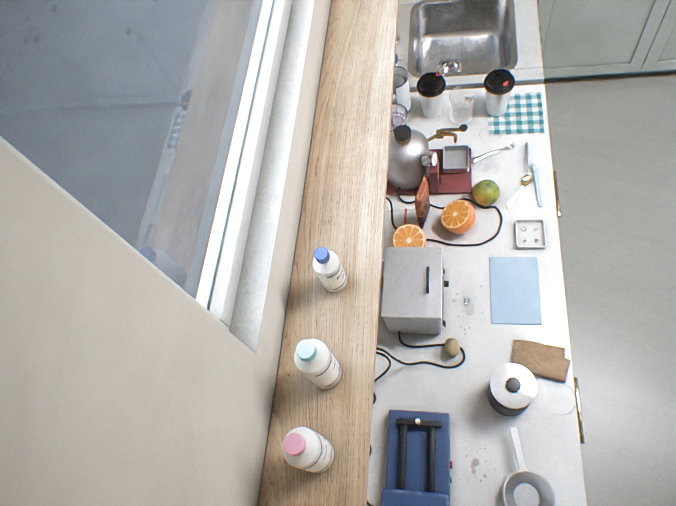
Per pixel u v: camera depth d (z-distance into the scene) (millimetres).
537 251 1493
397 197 1659
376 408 1381
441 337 1434
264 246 902
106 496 464
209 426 660
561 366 1331
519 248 1501
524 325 1407
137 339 508
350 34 1252
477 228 1560
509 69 1802
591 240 2419
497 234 1534
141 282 515
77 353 427
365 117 1130
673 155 2534
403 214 1626
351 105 1152
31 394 381
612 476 1992
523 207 1563
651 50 2562
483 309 1447
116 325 476
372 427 1362
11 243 363
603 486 1983
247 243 911
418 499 1157
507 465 1266
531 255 1491
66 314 415
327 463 799
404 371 1411
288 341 934
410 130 1506
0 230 355
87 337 439
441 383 1379
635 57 2608
